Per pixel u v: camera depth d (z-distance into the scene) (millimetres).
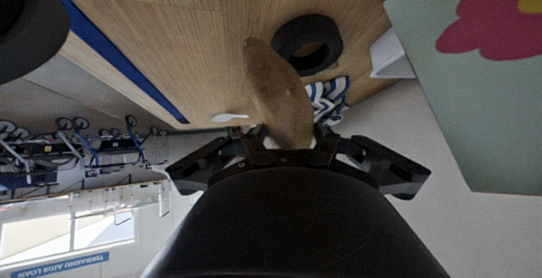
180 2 149
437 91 67
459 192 320
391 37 210
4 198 2185
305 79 325
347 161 626
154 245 2426
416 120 374
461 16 60
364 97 479
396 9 77
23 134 1891
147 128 2530
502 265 280
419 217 401
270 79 152
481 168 59
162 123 2379
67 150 1821
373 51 237
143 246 2393
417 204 400
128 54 203
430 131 351
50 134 2115
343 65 290
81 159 1878
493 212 281
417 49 72
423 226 395
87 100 1473
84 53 193
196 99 353
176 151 2843
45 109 1542
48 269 2100
